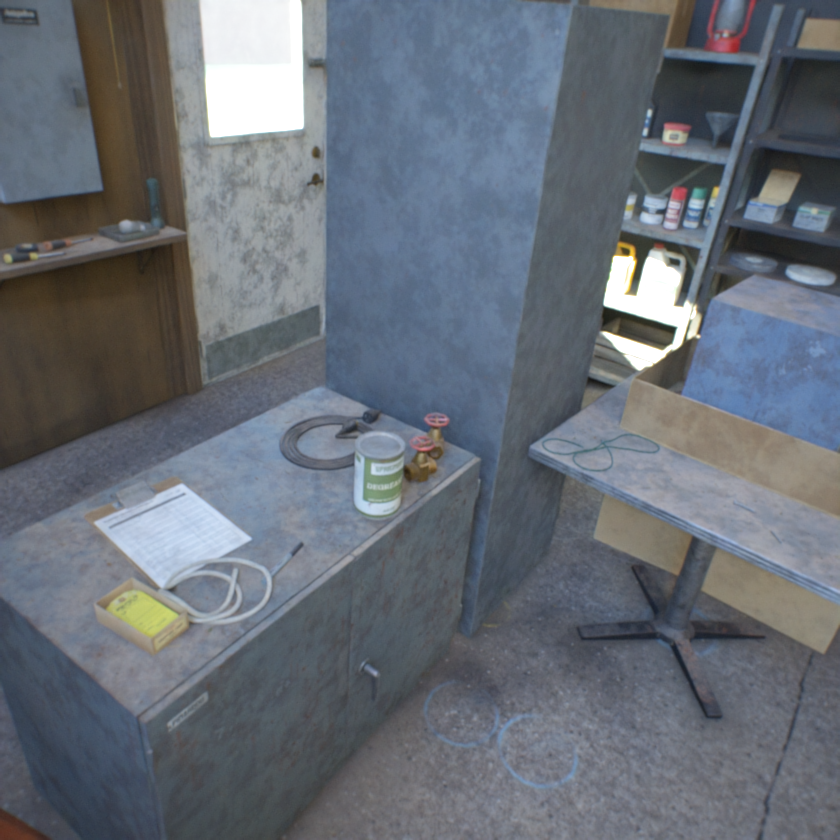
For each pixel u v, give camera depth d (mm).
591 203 1852
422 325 1946
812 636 2415
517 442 2042
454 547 1969
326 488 1723
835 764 2055
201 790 1354
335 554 1520
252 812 1553
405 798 1860
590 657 2315
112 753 1308
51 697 1411
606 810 1876
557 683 2215
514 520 2275
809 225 3120
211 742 1322
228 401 3575
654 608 2487
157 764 1212
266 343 3952
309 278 4051
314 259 4029
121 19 2693
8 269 2464
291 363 4002
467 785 1903
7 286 2696
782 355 1847
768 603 2476
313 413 2031
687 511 1799
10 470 2947
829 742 2116
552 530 2691
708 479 1936
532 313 1796
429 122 1694
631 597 2572
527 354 1866
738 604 2553
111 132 2810
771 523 1783
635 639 2379
